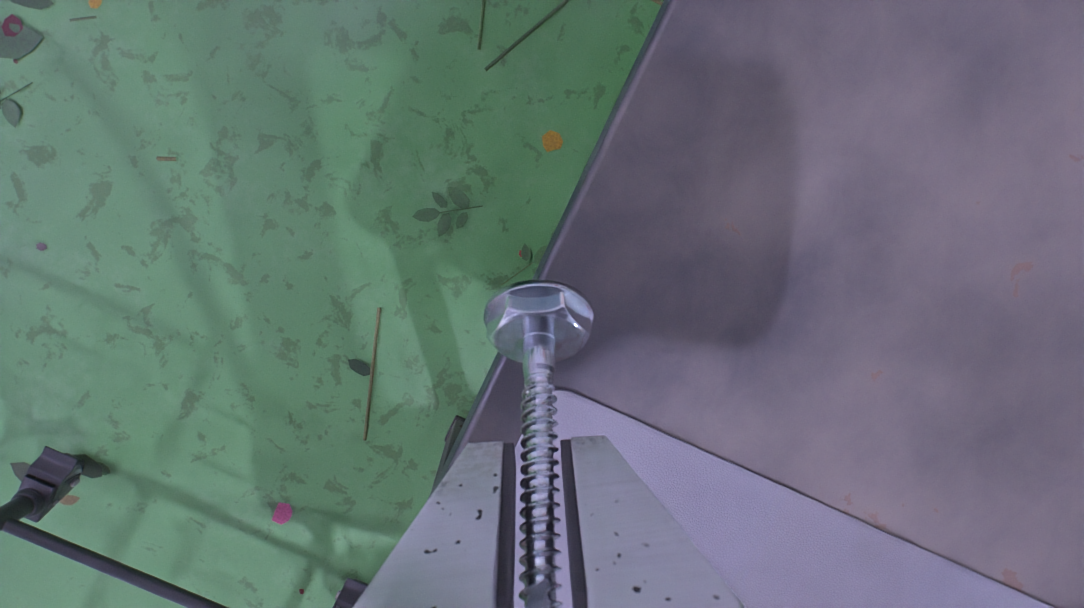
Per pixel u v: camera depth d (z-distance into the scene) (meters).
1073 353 0.296
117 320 0.863
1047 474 0.304
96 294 0.856
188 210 0.849
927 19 0.268
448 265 0.884
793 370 0.287
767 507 0.294
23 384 0.867
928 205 0.280
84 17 0.804
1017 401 0.298
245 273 0.866
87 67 0.814
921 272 0.285
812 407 0.291
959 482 0.302
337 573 0.939
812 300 0.283
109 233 0.846
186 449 0.896
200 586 0.927
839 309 0.285
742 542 0.295
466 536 0.083
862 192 0.277
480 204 0.875
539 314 0.109
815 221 0.278
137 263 0.854
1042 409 0.299
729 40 0.264
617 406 0.284
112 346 0.868
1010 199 0.283
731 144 0.270
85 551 0.774
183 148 0.837
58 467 0.827
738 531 0.294
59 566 0.908
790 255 0.279
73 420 0.879
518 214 0.880
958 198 0.281
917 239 0.282
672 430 0.287
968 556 0.308
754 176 0.273
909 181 0.278
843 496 0.298
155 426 0.888
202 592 0.929
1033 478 0.304
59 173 0.830
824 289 0.283
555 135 0.867
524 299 0.111
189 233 0.853
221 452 0.900
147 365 0.875
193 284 0.863
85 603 0.919
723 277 0.279
